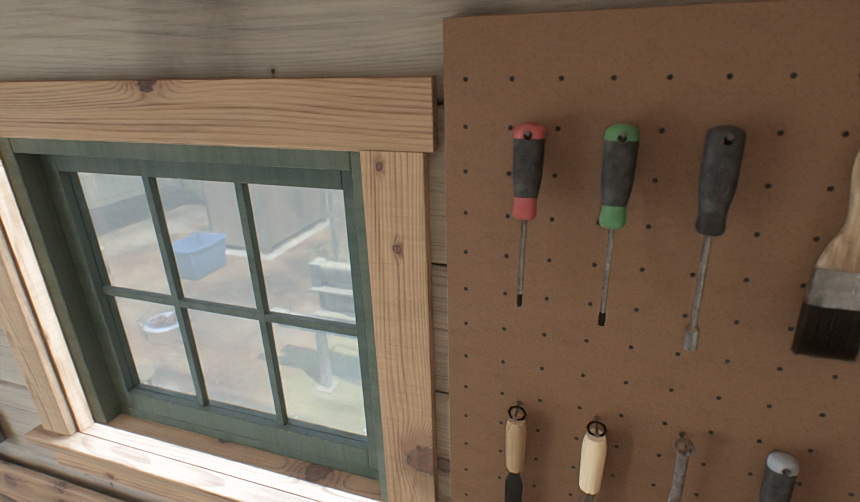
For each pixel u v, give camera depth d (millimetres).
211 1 605
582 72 481
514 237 565
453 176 562
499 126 525
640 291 541
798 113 437
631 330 560
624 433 612
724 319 522
